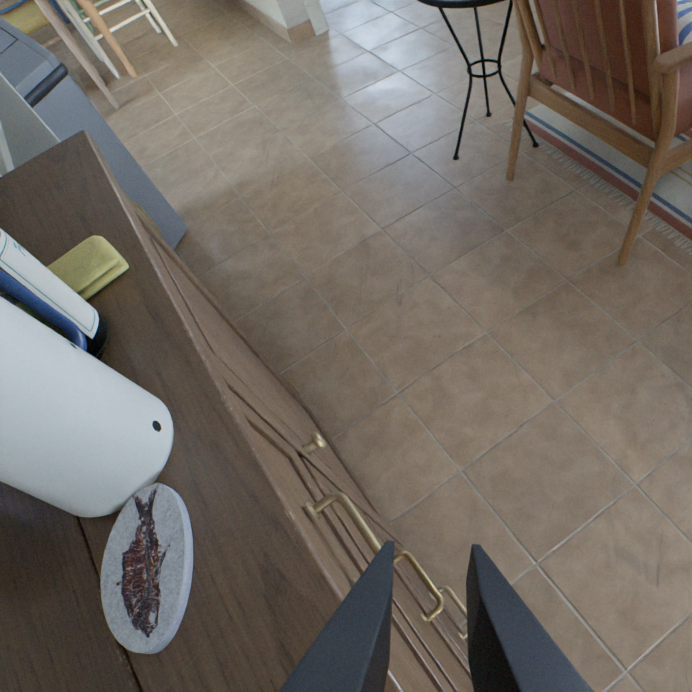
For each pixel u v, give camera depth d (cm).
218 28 250.4
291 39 229.5
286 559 32.6
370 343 148.0
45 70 115.1
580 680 6.5
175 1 275.2
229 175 188.8
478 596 8.0
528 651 6.8
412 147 186.6
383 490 129.0
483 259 159.0
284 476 49.3
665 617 113.1
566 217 164.9
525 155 180.1
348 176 181.8
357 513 47.3
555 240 160.7
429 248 162.6
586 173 174.0
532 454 130.7
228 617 31.2
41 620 31.7
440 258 160.3
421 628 58.8
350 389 141.9
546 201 168.7
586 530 122.1
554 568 118.9
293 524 33.5
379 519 100.4
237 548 33.1
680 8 121.7
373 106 201.2
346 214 172.7
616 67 121.5
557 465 129.1
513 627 7.2
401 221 169.0
